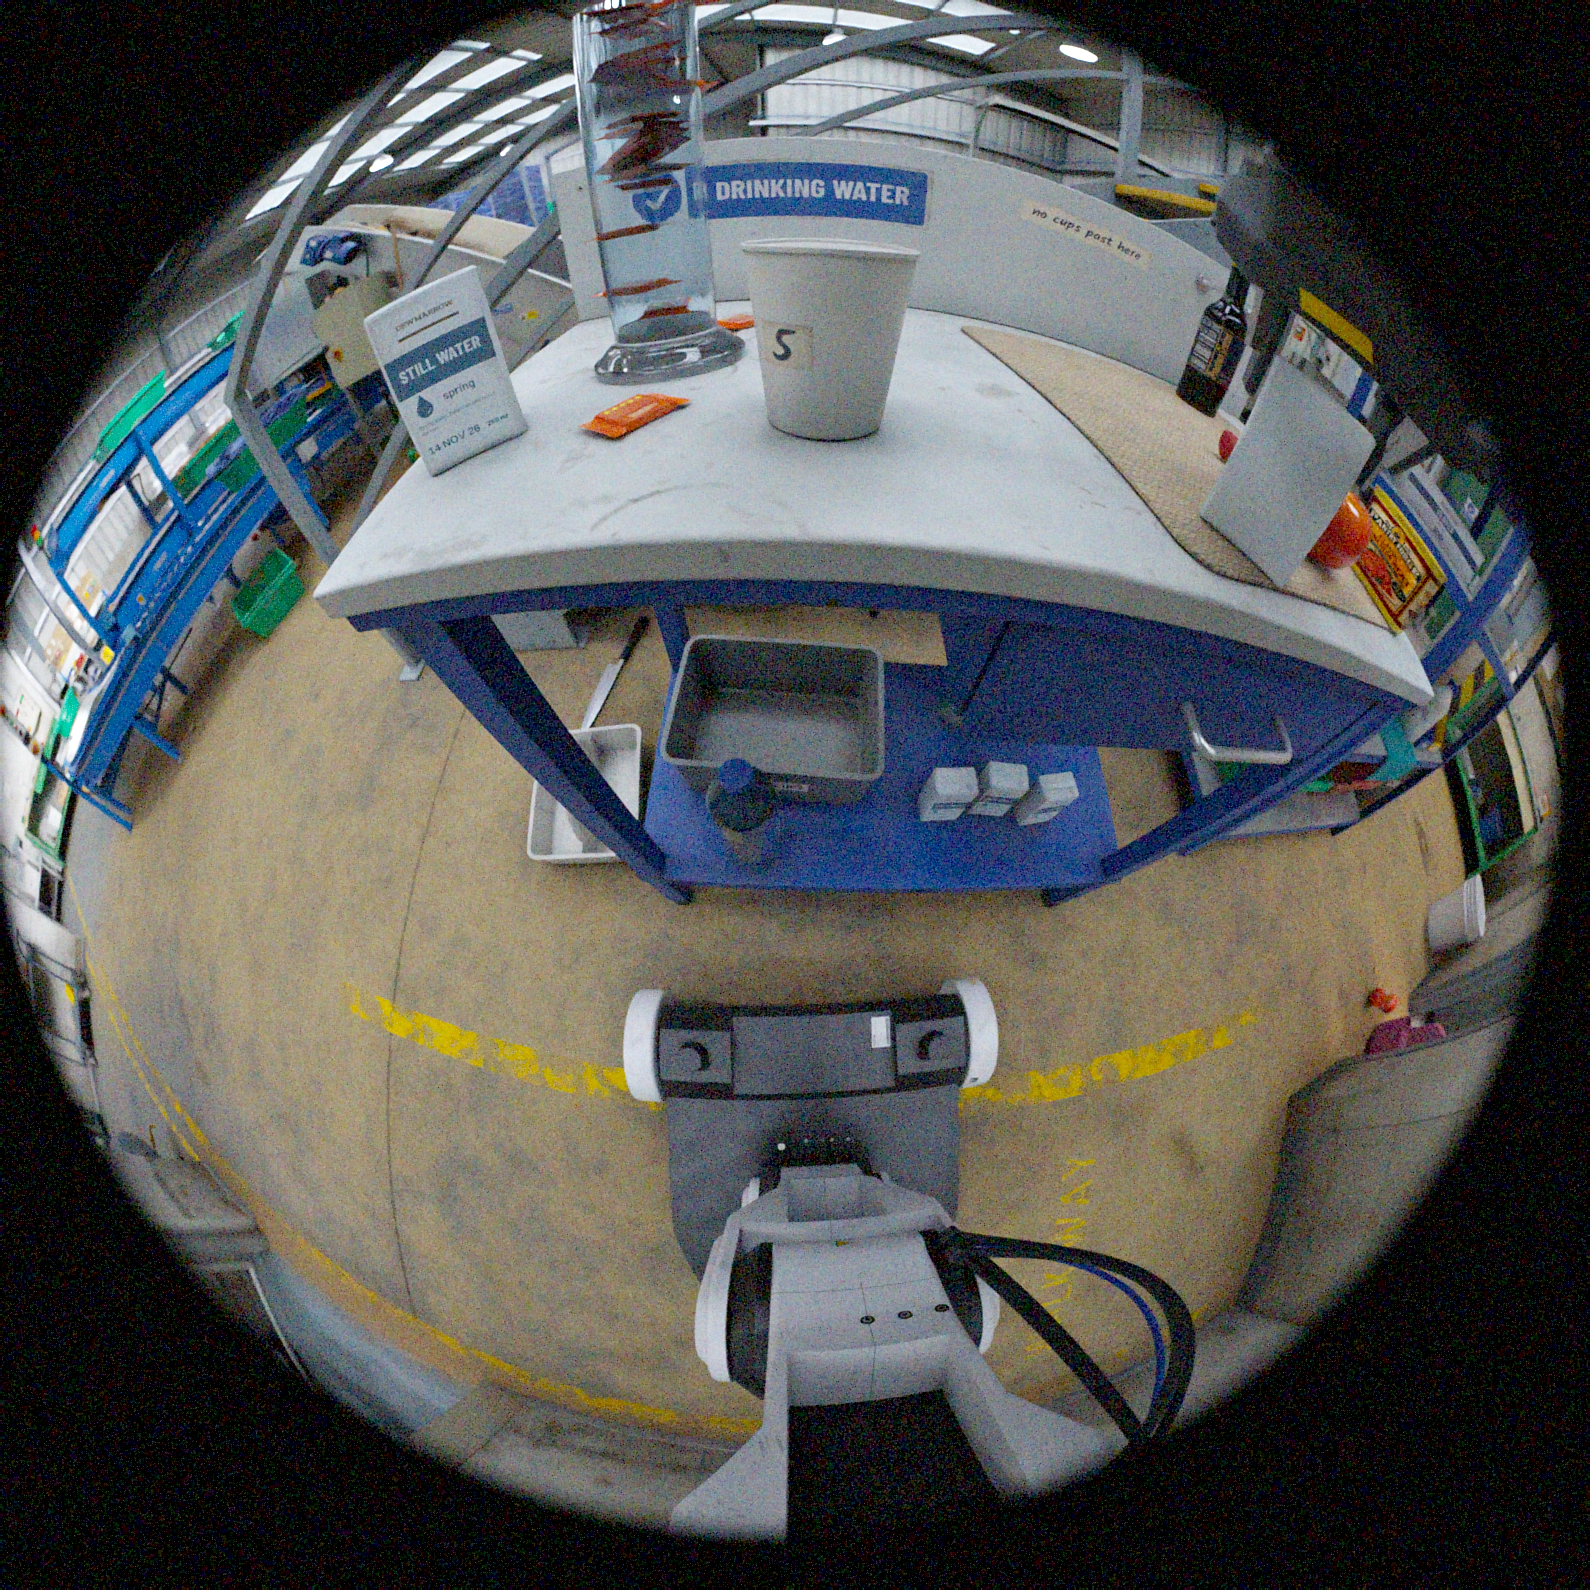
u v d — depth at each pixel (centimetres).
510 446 20.7
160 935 72.5
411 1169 60.8
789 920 91.9
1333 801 81.9
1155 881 91.2
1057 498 17.3
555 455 19.5
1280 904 83.6
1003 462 18.5
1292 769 32.0
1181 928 85.2
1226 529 16.2
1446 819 80.0
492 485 18.7
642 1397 33.8
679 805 77.6
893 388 22.4
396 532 17.8
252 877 90.9
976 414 21.1
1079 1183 61.0
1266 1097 58.9
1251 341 7.5
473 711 30.6
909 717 84.4
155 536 91.8
